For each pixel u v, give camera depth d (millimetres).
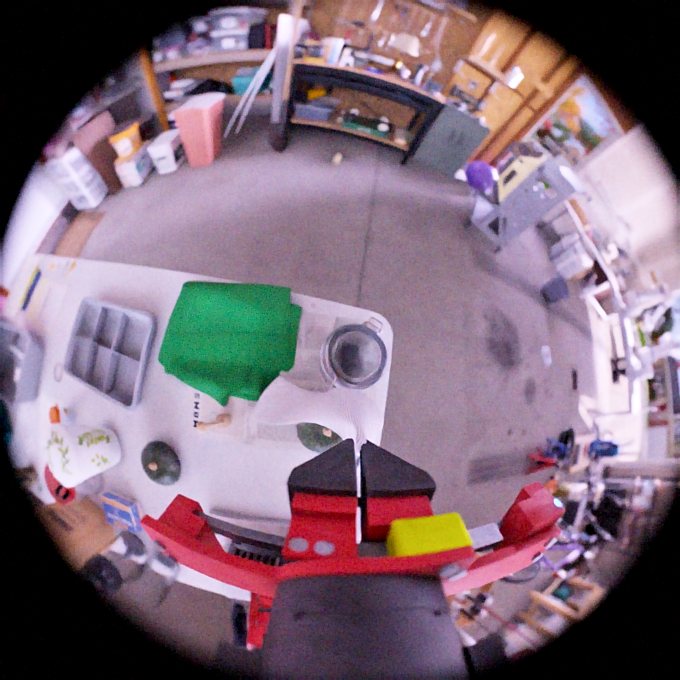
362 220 1396
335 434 291
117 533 149
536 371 1535
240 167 1286
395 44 648
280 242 1207
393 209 1505
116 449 202
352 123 1389
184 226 1070
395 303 1293
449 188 1838
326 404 204
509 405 1359
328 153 1539
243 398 310
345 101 1477
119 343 254
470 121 1179
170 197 1081
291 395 305
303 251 1228
